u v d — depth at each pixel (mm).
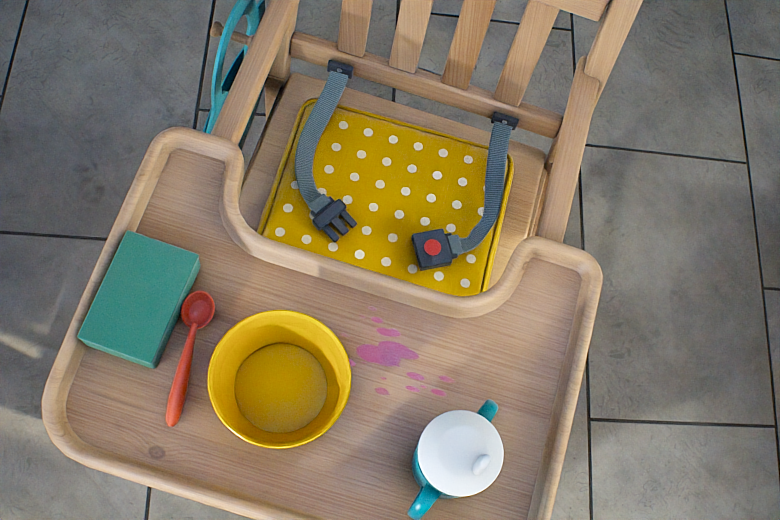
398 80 1080
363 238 1049
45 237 1575
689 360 1697
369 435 795
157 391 777
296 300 826
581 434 1614
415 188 1082
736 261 1787
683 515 1595
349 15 1003
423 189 1083
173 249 792
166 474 747
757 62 1972
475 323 846
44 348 1510
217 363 751
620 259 1745
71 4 1742
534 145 1799
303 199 1050
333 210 1035
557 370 844
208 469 763
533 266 875
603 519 1569
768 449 1664
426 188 1084
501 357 839
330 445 787
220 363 758
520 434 817
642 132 1854
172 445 764
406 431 802
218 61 915
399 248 1052
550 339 853
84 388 768
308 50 1069
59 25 1722
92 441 754
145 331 763
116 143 1657
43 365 1500
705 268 1770
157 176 843
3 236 1563
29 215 1583
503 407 823
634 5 877
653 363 1683
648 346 1693
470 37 989
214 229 836
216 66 916
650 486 1603
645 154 1836
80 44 1715
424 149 1100
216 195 847
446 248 1043
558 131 1095
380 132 1098
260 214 1069
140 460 756
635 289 1729
